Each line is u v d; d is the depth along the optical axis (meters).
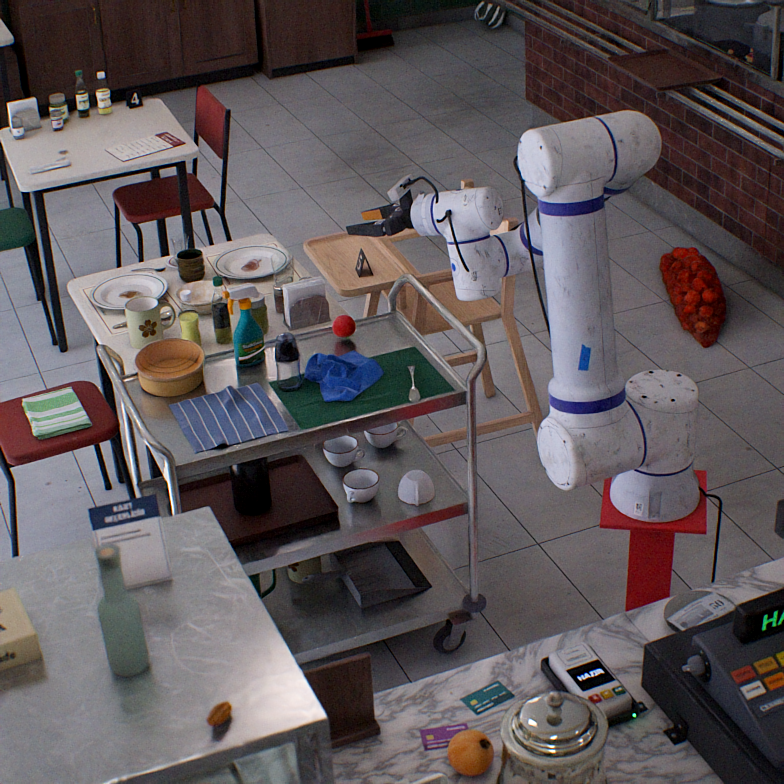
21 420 4.368
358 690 2.489
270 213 6.752
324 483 3.949
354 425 3.570
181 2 8.057
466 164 7.171
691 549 4.444
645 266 6.130
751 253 5.973
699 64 5.909
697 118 6.031
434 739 2.512
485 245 3.305
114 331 4.231
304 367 3.814
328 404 3.648
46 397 4.443
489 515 4.646
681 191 6.299
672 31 6.044
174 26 8.108
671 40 6.072
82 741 1.805
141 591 2.071
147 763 1.770
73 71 7.997
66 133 5.704
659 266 6.126
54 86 7.992
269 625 1.997
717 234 6.185
